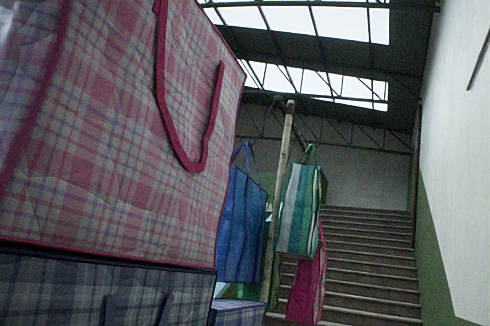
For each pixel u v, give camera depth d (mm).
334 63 8655
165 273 564
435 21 5718
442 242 3686
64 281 374
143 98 476
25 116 333
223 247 966
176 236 577
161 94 511
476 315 2135
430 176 5210
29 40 345
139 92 469
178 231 581
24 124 331
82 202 396
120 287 464
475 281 2240
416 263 6395
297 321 1343
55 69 351
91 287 411
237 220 1015
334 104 10806
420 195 6589
